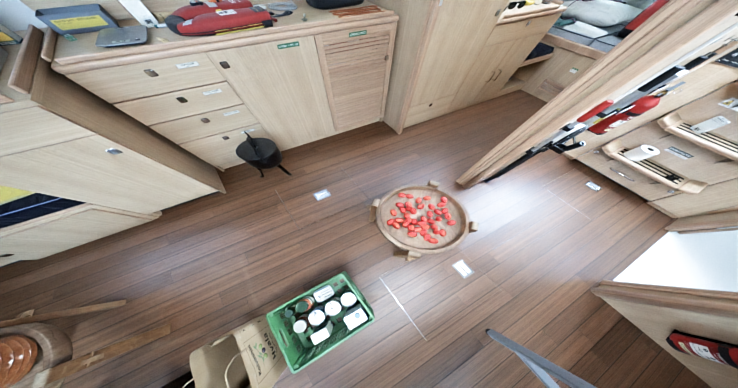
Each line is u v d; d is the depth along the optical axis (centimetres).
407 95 134.3
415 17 97.1
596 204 139.7
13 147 62.8
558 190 145.5
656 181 133.6
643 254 120.6
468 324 98.8
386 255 116.5
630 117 114.0
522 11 123.0
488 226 128.3
